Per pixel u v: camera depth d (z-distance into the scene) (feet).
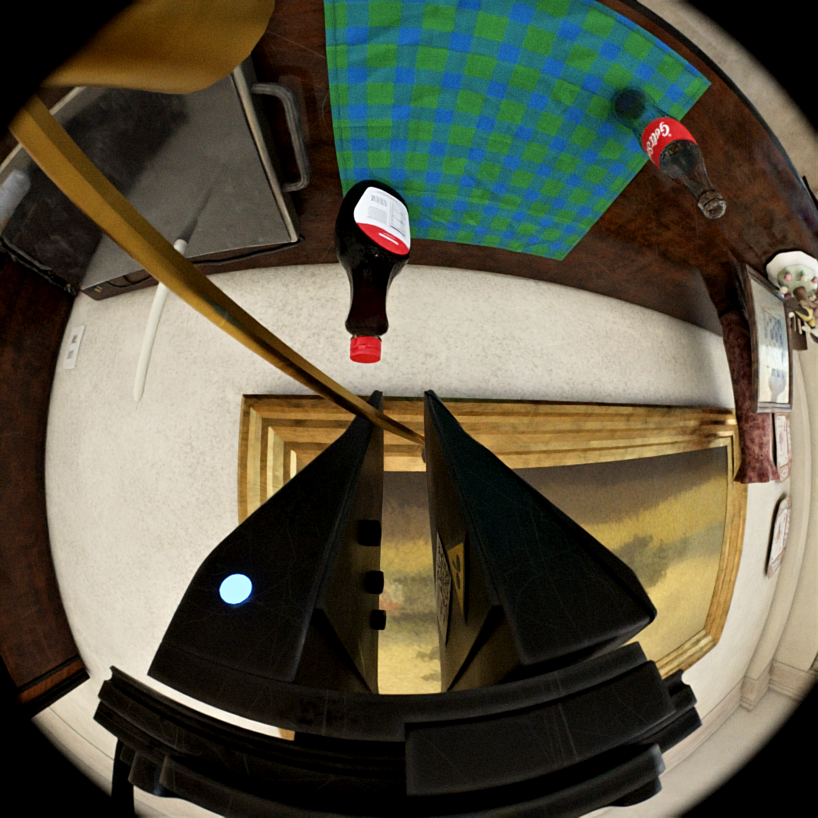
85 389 1.305
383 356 1.536
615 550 1.386
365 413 0.194
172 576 1.195
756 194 0.423
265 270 1.570
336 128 0.694
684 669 1.095
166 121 0.376
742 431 1.355
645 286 1.495
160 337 1.437
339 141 0.755
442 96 0.574
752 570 1.528
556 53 0.334
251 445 1.205
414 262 1.580
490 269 1.613
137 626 1.057
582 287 1.675
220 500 1.325
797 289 0.637
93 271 0.897
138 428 1.327
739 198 0.513
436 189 1.019
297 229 1.120
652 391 1.680
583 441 1.427
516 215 1.130
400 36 0.353
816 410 1.606
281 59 0.379
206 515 1.300
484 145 0.767
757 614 1.421
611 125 0.533
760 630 1.367
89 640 0.890
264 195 0.829
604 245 1.219
